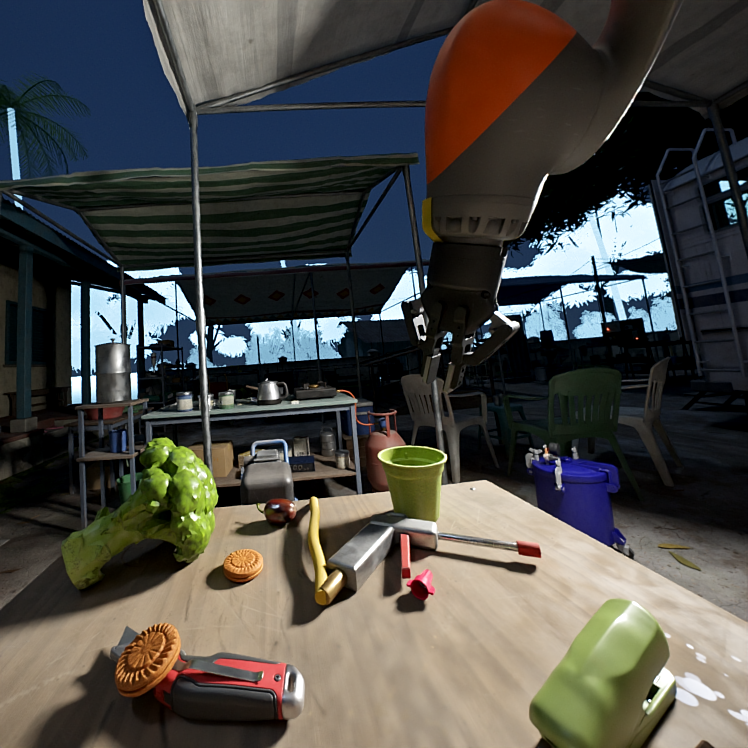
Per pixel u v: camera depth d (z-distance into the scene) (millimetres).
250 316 10430
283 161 2127
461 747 163
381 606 272
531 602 258
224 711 184
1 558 1697
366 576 304
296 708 181
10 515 2258
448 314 349
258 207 3204
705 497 1717
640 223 19019
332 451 2422
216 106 1798
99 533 331
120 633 260
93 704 201
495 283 310
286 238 3607
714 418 3214
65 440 4283
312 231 3610
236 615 274
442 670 208
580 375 1834
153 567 352
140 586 320
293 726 182
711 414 3376
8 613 288
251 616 272
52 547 1795
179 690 191
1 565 1630
